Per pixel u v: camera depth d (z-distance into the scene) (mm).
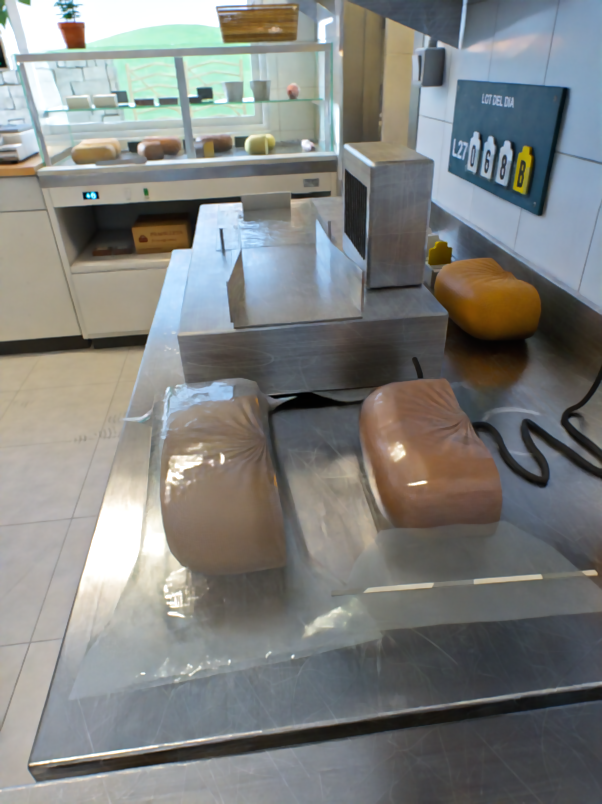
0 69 2418
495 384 697
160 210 3040
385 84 2123
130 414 665
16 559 1621
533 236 851
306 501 524
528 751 330
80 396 2414
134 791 319
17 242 2447
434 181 1256
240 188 2420
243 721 351
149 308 2647
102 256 2640
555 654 383
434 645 392
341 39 2088
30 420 2262
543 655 382
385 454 470
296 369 649
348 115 2210
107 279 2546
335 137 2416
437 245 991
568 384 691
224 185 2405
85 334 2700
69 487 1892
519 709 366
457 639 395
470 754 330
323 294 683
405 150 689
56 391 2459
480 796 311
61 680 378
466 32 1019
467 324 782
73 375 2582
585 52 688
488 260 868
